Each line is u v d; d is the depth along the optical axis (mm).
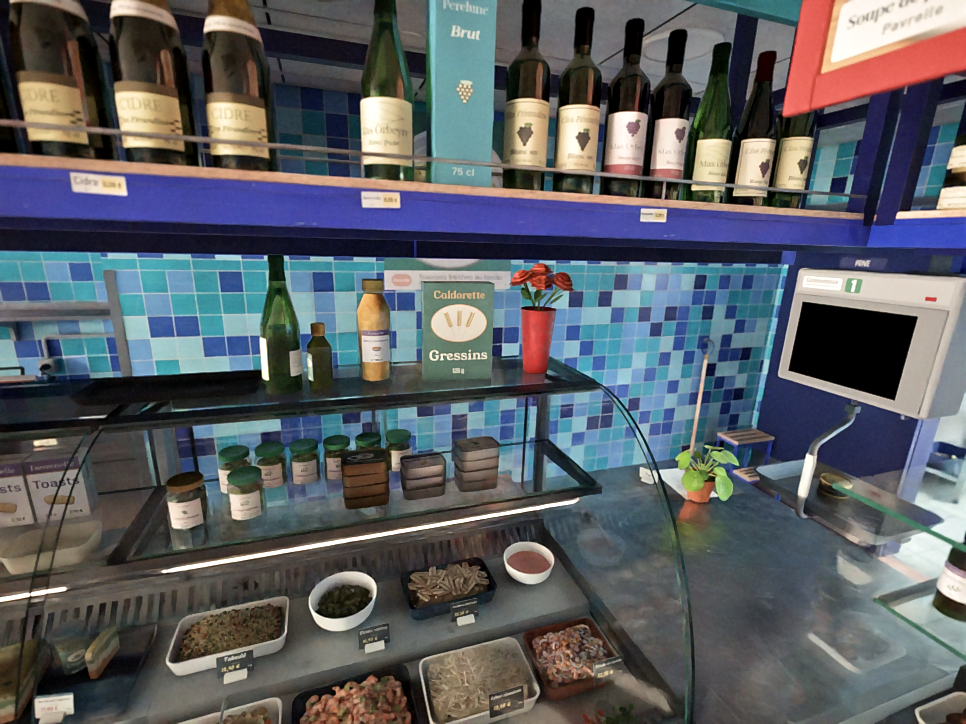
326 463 1142
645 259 1313
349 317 2488
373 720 934
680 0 1318
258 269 2288
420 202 686
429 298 1070
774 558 1436
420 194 683
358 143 2286
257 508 974
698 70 1829
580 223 778
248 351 2370
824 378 1225
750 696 989
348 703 955
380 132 687
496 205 724
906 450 2673
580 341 2994
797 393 3279
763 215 898
